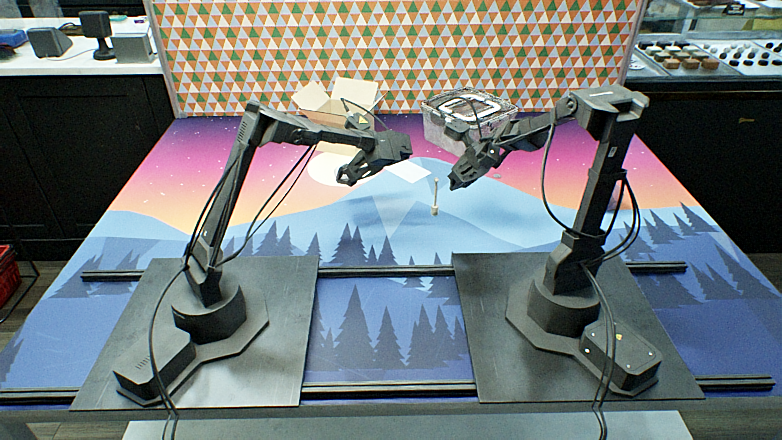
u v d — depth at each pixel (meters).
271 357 0.904
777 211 2.179
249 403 0.829
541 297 0.919
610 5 1.593
